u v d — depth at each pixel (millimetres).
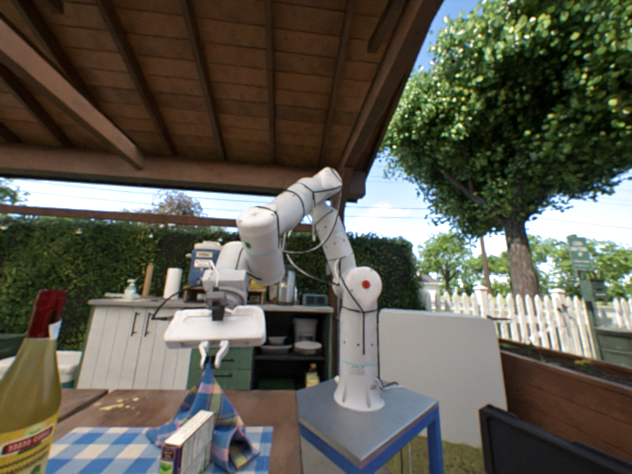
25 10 1453
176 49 1723
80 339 2312
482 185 5147
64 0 1494
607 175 4588
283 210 592
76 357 1807
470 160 4631
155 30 1628
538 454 962
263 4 1517
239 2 1509
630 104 2718
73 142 2388
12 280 2337
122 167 2292
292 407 517
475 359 1590
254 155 2527
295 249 2717
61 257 2443
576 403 1300
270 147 2298
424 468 1294
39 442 264
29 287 2311
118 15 1559
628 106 2788
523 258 4143
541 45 3386
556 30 2906
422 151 5637
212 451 344
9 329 2295
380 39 1470
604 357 2437
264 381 2016
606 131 3093
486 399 1523
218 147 2299
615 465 780
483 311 2742
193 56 1659
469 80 4095
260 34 1649
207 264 1814
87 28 1617
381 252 2864
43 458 269
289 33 1645
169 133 2305
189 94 1994
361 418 600
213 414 351
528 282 4036
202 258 1816
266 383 1983
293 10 1542
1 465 238
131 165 2238
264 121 2200
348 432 539
